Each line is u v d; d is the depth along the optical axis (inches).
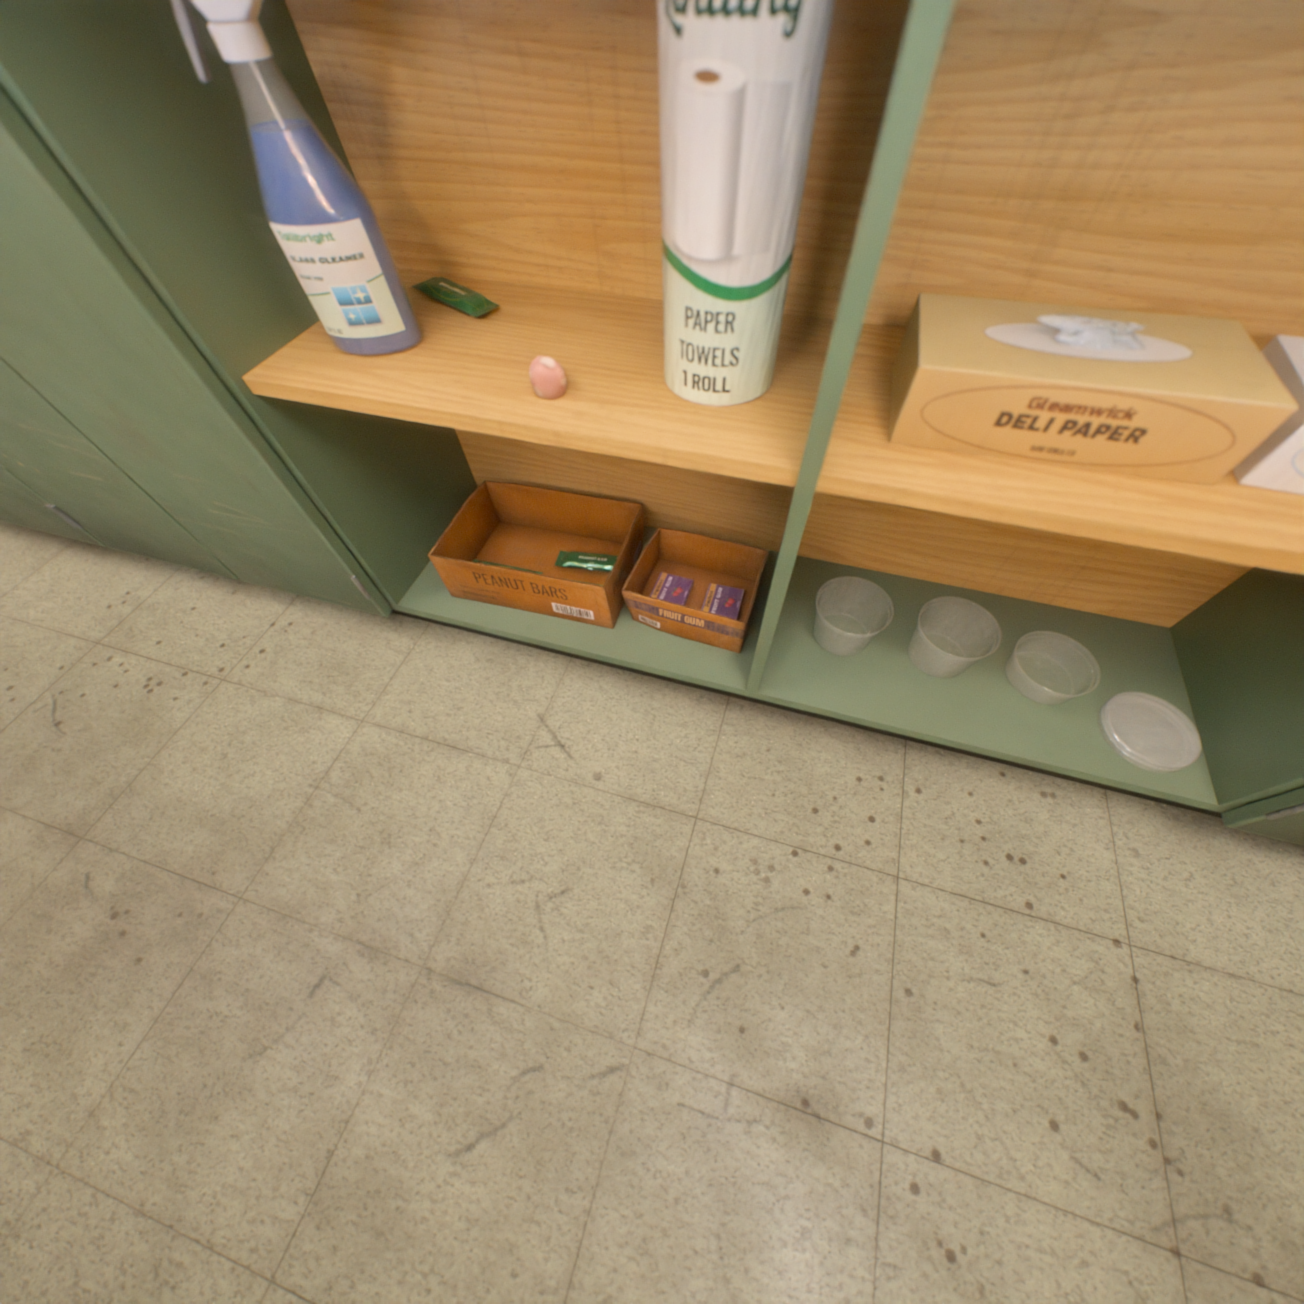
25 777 33.24
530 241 24.66
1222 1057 24.36
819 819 30.78
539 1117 23.66
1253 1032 24.85
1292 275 18.42
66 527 37.77
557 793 31.97
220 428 23.12
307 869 29.80
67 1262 21.46
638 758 33.12
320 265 19.64
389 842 30.54
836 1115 23.50
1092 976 26.21
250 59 15.72
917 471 17.70
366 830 30.95
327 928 28.08
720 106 13.23
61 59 15.18
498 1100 24.02
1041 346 16.68
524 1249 21.40
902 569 34.51
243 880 29.54
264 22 19.69
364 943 27.65
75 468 30.04
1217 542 15.75
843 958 26.86
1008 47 16.18
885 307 22.73
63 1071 24.93
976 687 30.15
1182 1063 24.26
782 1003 25.85
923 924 27.64
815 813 30.98
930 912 27.95
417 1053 25.04
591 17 18.20
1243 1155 22.52
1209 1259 20.88
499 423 19.97
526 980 26.60
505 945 27.49
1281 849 29.35
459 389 21.09
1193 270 19.04
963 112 17.53
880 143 10.59
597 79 19.44
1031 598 33.40
